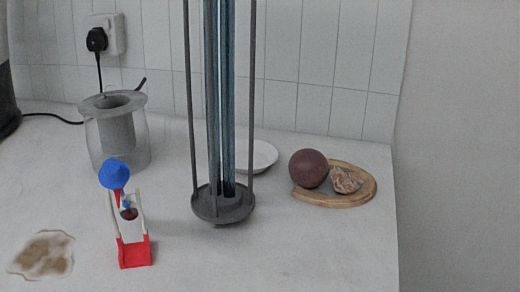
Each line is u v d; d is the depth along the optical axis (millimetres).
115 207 505
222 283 395
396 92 644
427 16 574
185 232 467
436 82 622
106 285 379
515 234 707
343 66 650
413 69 624
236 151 641
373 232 472
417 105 651
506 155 639
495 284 784
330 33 629
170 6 680
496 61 569
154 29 711
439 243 773
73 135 700
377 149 675
